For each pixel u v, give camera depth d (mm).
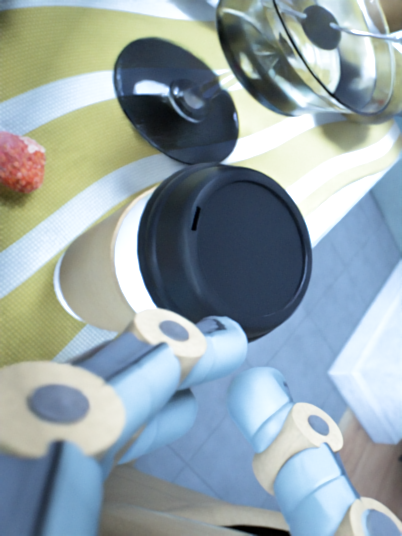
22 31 183
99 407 50
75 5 203
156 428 84
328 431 99
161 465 1019
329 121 364
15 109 176
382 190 1973
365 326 1732
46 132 184
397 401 1528
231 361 88
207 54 265
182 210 120
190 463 1080
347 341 1690
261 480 93
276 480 90
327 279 1641
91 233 154
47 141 184
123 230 133
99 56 209
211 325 89
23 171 163
